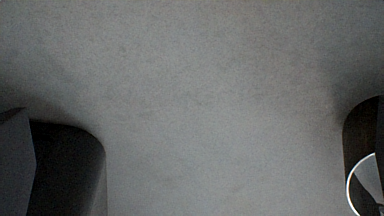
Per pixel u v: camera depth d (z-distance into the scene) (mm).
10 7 210
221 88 222
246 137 233
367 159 235
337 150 234
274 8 203
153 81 223
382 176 114
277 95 222
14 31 215
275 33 208
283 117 227
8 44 218
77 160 227
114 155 243
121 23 210
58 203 215
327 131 229
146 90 225
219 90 223
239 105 226
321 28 206
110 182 251
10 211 108
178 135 235
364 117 216
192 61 217
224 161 241
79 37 215
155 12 207
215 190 249
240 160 240
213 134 234
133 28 211
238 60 215
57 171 222
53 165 223
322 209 251
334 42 208
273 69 216
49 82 226
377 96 218
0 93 231
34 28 214
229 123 230
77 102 230
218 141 235
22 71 224
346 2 200
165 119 232
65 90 228
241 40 211
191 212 257
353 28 205
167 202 255
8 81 227
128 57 218
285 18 205
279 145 234
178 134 235
